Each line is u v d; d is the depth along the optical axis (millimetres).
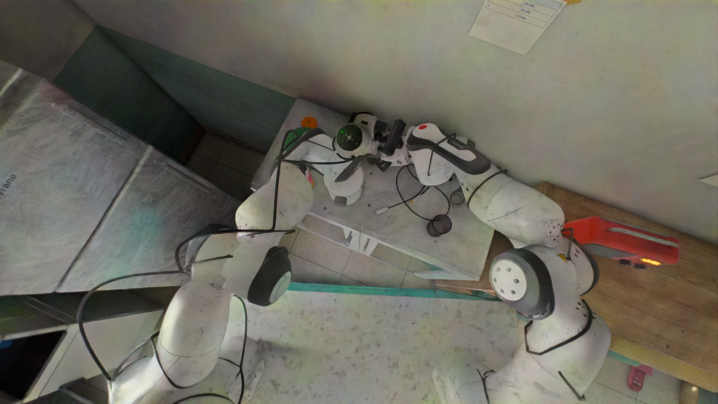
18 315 1181
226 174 2150
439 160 767
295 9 763
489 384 585
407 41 718
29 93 673
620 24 507
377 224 1054
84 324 1336
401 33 703
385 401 898
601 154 818
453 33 649
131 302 1768
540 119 786
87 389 1786
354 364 923
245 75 1197
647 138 707
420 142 738
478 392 585
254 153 2195
